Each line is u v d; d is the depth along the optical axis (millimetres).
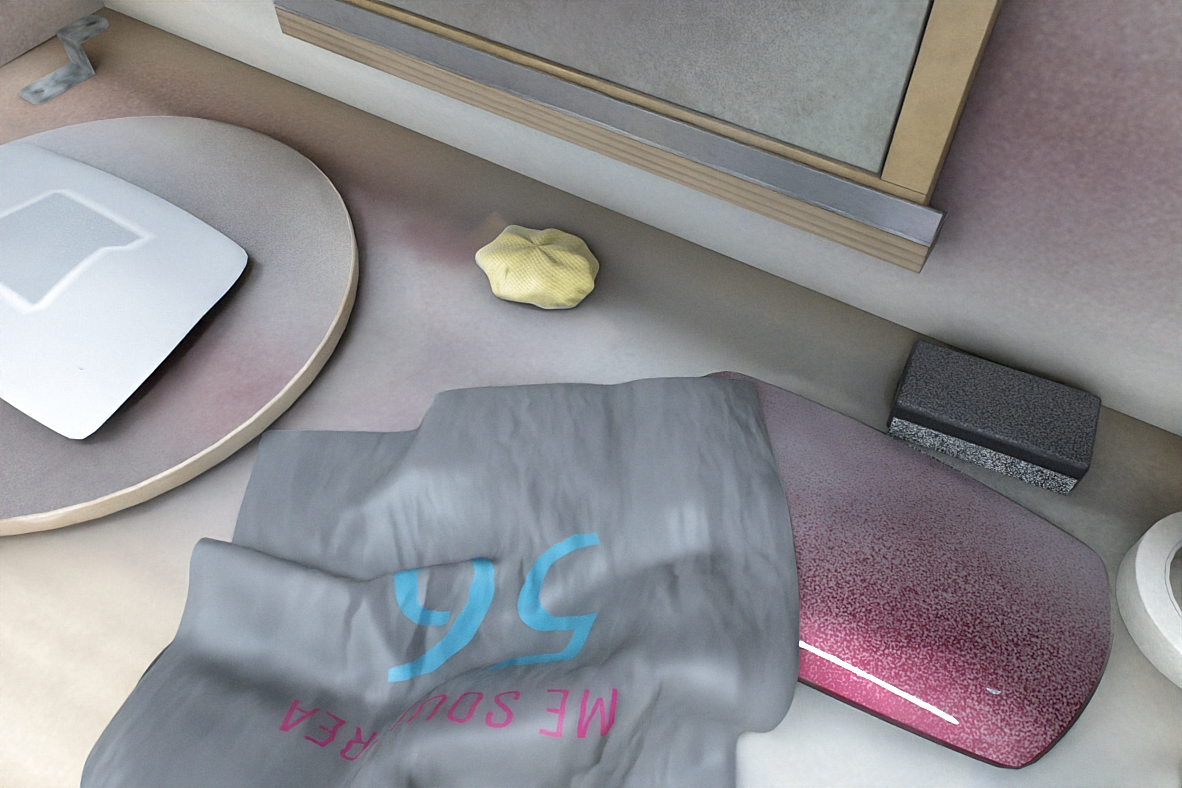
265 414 571
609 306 656
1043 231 532
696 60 548
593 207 721
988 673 461
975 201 542
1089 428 550
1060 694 455
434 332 643
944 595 481
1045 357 593
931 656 466
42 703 487
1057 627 473
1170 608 486
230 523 552
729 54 533
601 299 660
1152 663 492
